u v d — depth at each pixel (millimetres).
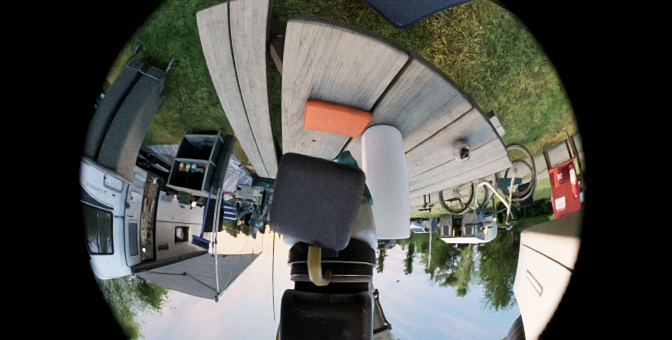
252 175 2902
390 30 430
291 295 74
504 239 6205
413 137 263
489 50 227
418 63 113
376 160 226
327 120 223
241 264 3231
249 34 222
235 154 1942
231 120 618
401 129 246
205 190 1187
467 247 12370
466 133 207
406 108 193
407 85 150
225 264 3014
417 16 212
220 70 320
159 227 1816
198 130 1223
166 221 2124
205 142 1258
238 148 1757
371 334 55
